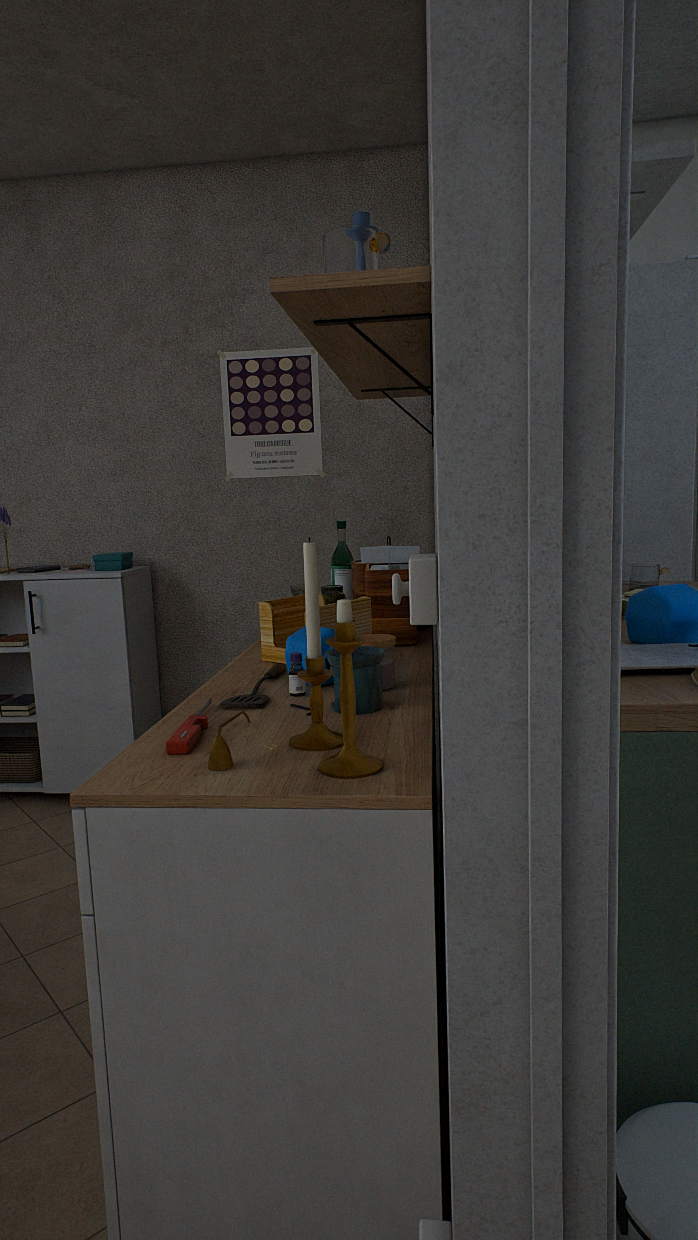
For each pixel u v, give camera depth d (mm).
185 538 3260
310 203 3001
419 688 1457
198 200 3046
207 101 2563
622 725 1055
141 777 1037
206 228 3058
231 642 3307
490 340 656
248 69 2386
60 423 3244
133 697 3065
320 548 3202
